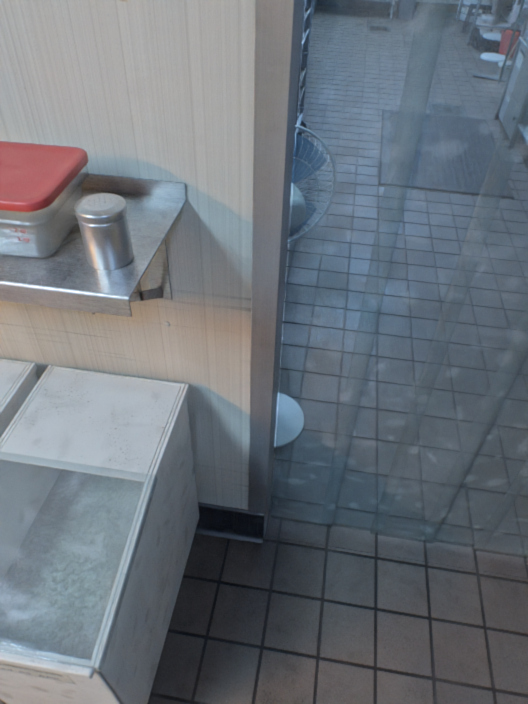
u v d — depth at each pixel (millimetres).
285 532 1724
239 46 768
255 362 1185
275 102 806
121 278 758
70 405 1179
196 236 995
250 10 735
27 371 1252
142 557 1067
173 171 914
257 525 1653
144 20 764
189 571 1619
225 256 1015
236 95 814
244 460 1452
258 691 1391
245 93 810
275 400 1379
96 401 1190
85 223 725
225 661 1440
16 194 719
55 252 802
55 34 795
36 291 743
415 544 1708
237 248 998
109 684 960
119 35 783
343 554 1675
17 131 909
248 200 929
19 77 847
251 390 1249
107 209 721
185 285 1077
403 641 1492
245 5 732
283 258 1066
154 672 1304
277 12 727
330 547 1691
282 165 871
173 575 1377
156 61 799
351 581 1613
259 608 1546
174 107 841
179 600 1555
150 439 1118
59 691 1052
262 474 1473
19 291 748
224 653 1455
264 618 1526
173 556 1348
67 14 775
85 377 1244
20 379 1234
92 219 714
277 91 795
